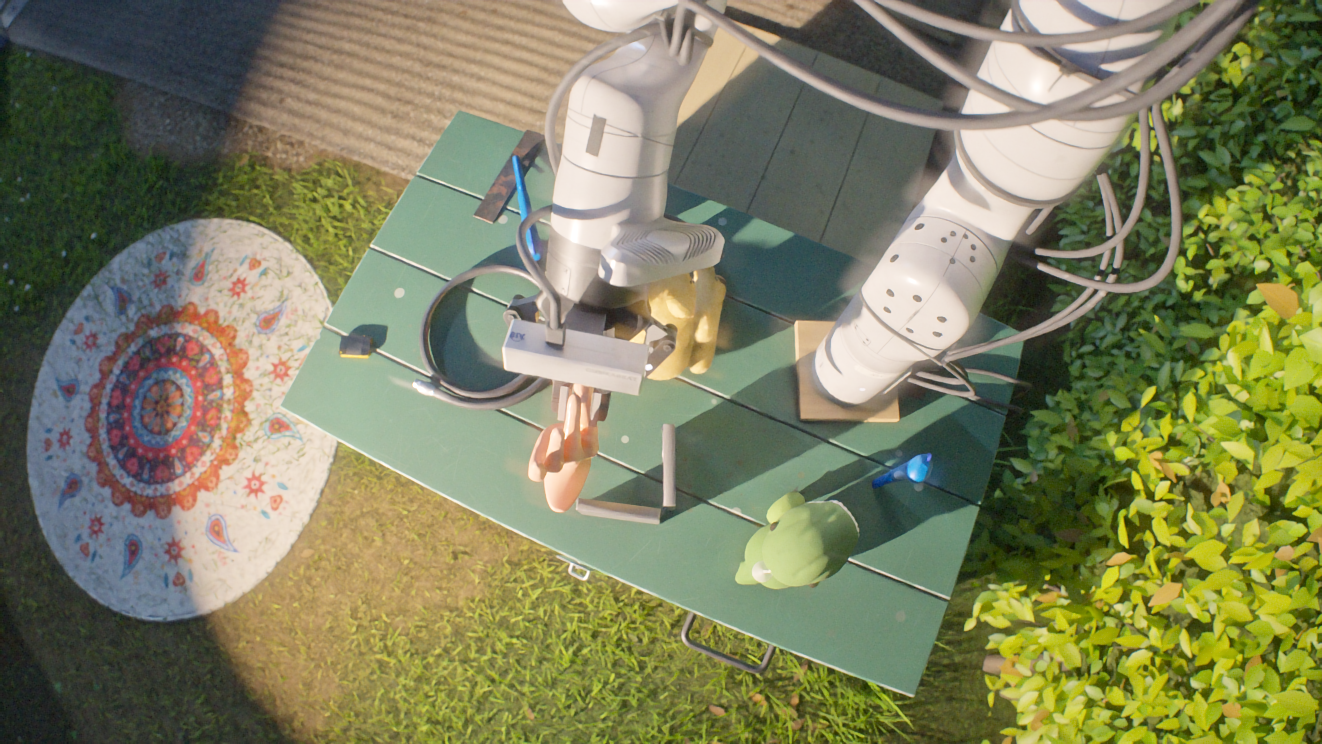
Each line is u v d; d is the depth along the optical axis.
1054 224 1.539
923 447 0.799
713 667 1.235
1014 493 1.100
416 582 1.268
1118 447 0.840
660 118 0.391
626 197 0.411
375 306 0.842
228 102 1.614
